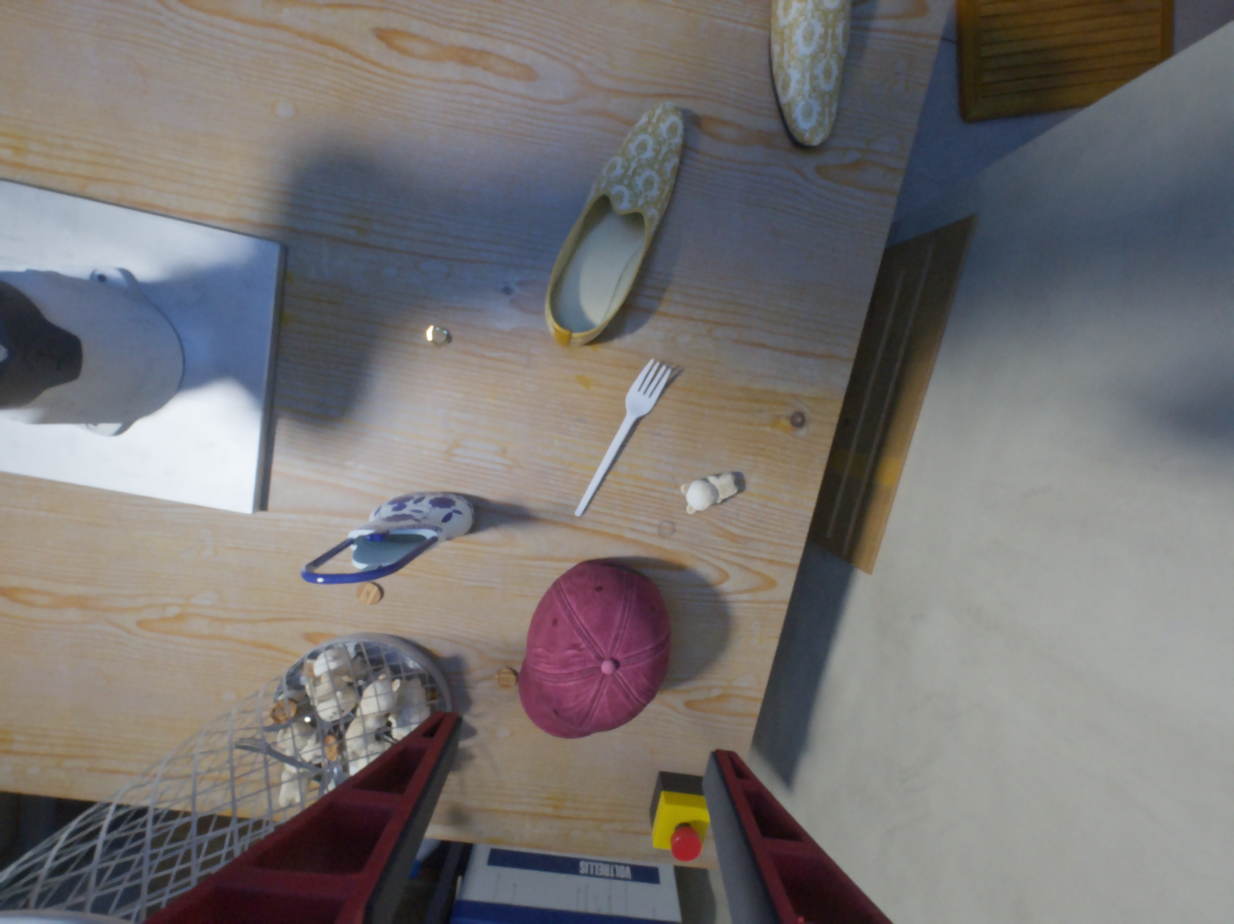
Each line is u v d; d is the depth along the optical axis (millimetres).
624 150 474
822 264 539
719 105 506
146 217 472
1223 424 379
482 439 543
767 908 57
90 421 460
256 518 539
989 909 483
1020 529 533
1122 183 498
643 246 477
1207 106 435
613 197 459
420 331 520
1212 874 335
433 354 525
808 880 66
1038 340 559
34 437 496
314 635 565
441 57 481
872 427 812
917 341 759
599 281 508
